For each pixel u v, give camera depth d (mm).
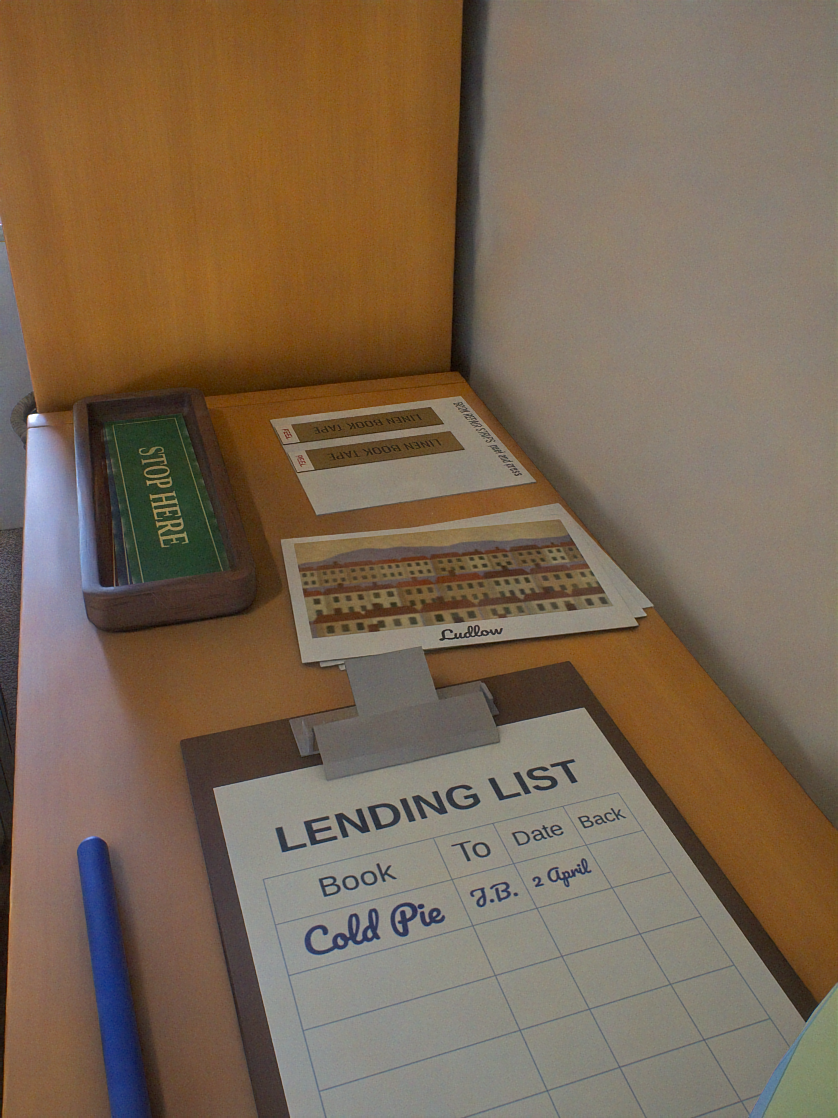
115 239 628
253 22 589
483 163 677
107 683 435
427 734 400
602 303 541
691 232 451
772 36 381
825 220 367
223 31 587
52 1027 305
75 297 638
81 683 435
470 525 542
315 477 587
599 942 329
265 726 410
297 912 337
